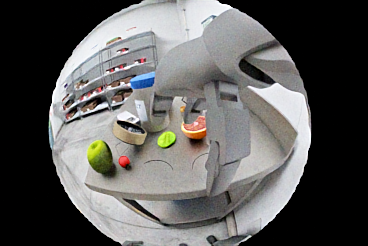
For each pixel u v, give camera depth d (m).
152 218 0.477
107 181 0.208
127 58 2.543
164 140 0.304
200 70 0.067
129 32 2.049
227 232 0.557
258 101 0.342
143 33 1.863
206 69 0.065
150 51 2.535
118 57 2.399
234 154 0.071
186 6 0.925
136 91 0.281
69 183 0.842
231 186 0.203
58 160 1.168
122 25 1.793
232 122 0.071
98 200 0.844
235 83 0.080
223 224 0.658
